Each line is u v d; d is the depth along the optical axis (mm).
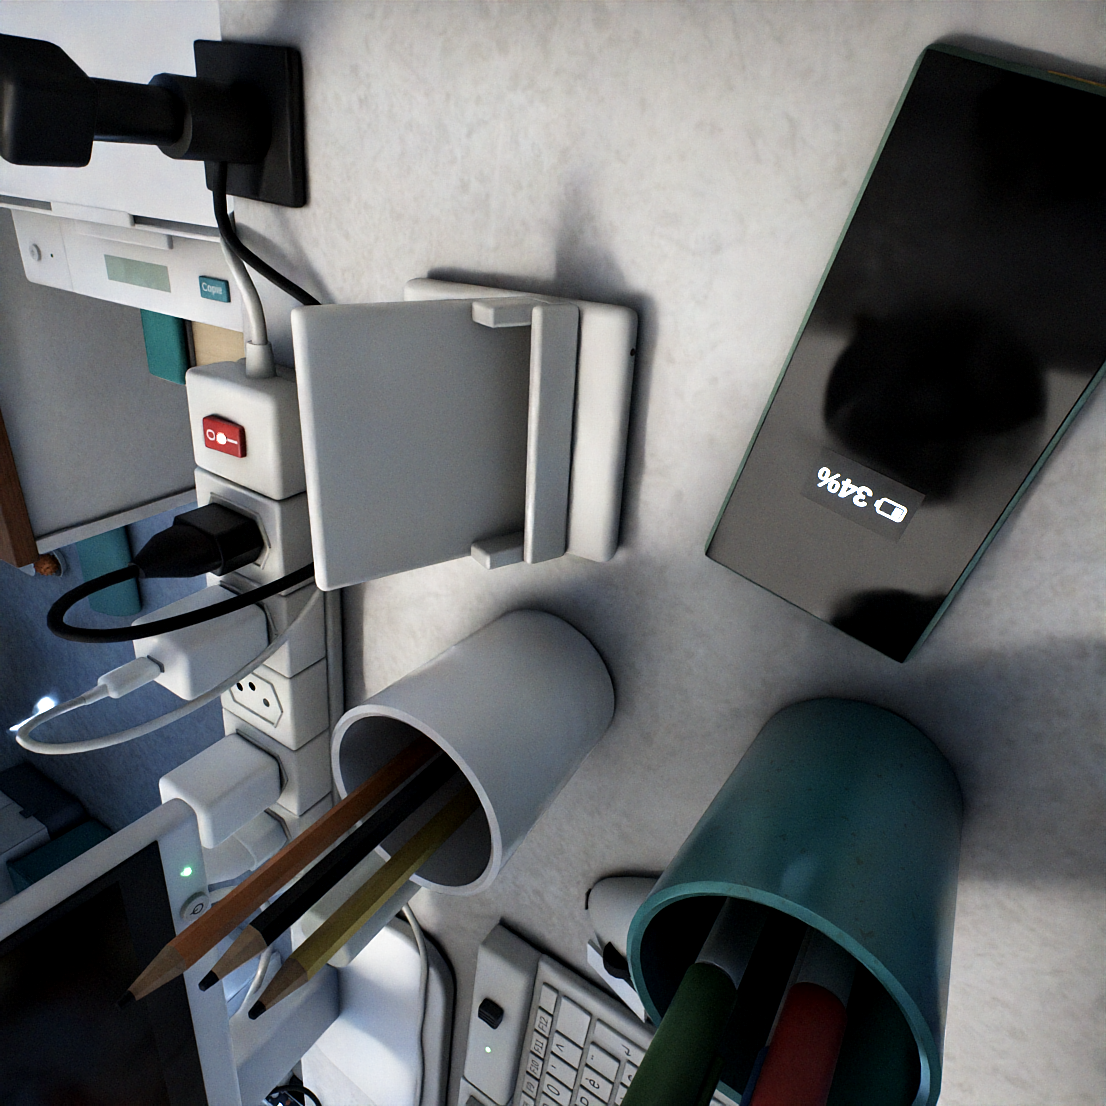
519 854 366
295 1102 2382
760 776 217
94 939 261
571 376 243
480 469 255
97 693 295
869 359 202
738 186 212
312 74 272
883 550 217
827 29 188
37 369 850
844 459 214
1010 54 172
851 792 203
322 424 218
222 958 182
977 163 175
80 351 883
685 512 256
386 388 225
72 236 659
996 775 232
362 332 214
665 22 207
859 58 187
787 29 193
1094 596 201
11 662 2993
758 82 200
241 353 792
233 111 267
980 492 199
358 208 282
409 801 229
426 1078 472
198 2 448
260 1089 452
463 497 255
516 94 235
